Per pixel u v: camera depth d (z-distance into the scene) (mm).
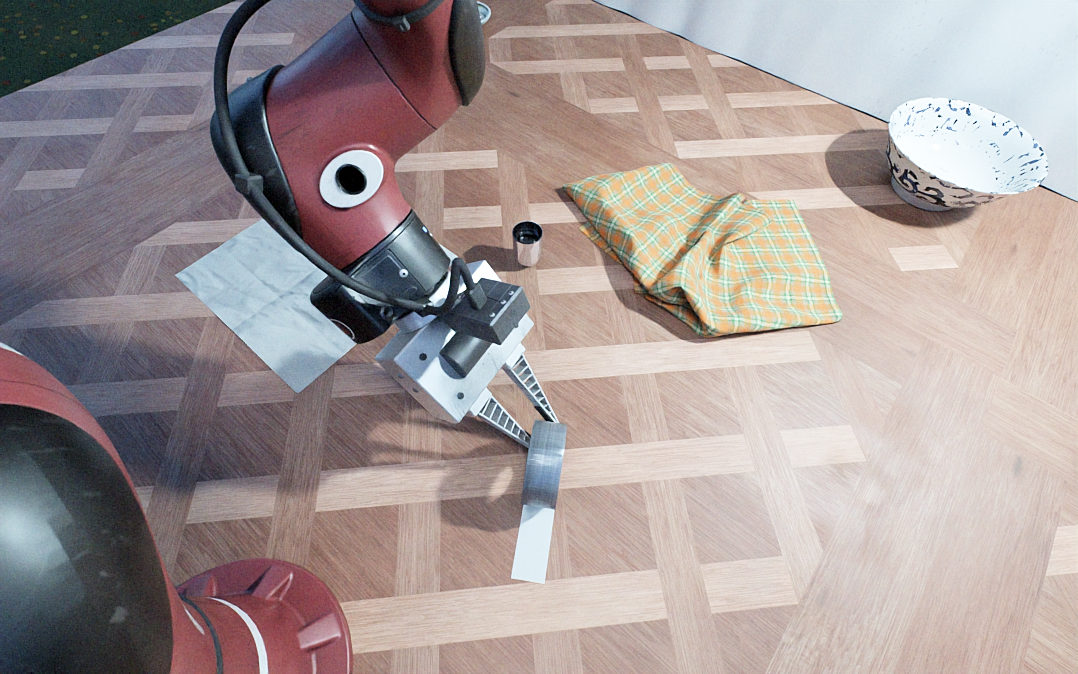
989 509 511
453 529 490
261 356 587
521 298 355
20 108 823
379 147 324
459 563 474
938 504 513
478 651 437
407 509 499
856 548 489
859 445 545
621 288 652
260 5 287
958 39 724
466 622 449
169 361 582
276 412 551
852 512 507
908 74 791
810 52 857
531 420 552
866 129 840
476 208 723
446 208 722
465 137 807
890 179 775
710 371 590
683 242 694
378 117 308
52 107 826
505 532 490
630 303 639
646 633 447
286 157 309
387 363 395
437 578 467
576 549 483
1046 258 695
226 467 518
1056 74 683
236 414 549
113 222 694
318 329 608
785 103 875
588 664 434
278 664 375
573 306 635
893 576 476
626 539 489
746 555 483
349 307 350
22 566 162
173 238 681
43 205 709
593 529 493
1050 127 726
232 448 529
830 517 504
